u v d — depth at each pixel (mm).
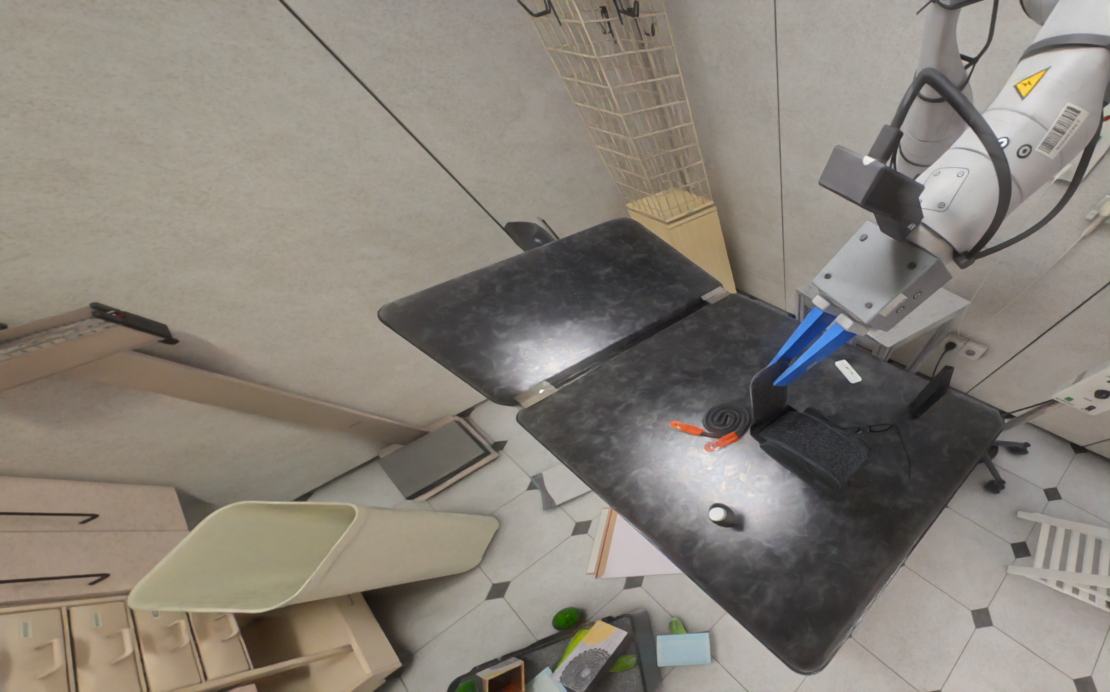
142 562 821
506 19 860
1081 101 172
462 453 1321
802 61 854
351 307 1026
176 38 615
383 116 830
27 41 543
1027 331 1106
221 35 640
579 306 862
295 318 960
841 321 274
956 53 383
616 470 658
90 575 724
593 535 1212
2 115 564
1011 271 977
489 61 888
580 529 1225
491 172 1039
